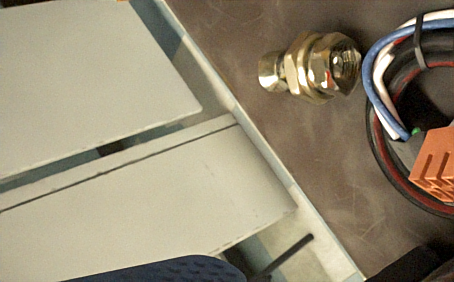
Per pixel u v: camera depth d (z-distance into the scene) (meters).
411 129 0.248
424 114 0.241
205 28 0.336
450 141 0.203
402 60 0.226
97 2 1.769
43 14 1.659
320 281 1.678
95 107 1.544
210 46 0.338
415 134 0.223
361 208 0.285
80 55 1.626
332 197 0.298
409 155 0.228
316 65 0.242
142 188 1.487
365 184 0.278
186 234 1.460
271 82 0.271
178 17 0.356
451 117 0.232
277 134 0.316
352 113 0.271
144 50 1.730
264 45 0.302
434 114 0.237
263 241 1.835
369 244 0.288
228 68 0.331
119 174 1.484
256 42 0.306
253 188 1.624
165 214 1.469
